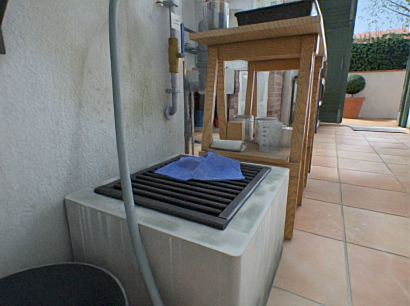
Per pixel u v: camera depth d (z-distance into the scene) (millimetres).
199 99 3780
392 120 4758
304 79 797
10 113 410
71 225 514
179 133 894
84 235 497
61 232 516
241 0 3194
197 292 370
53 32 464
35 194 460
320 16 660
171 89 772
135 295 452
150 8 689
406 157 1946
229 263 328
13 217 431
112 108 605
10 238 430
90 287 403
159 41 740
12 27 404
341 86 3997
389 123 4259
